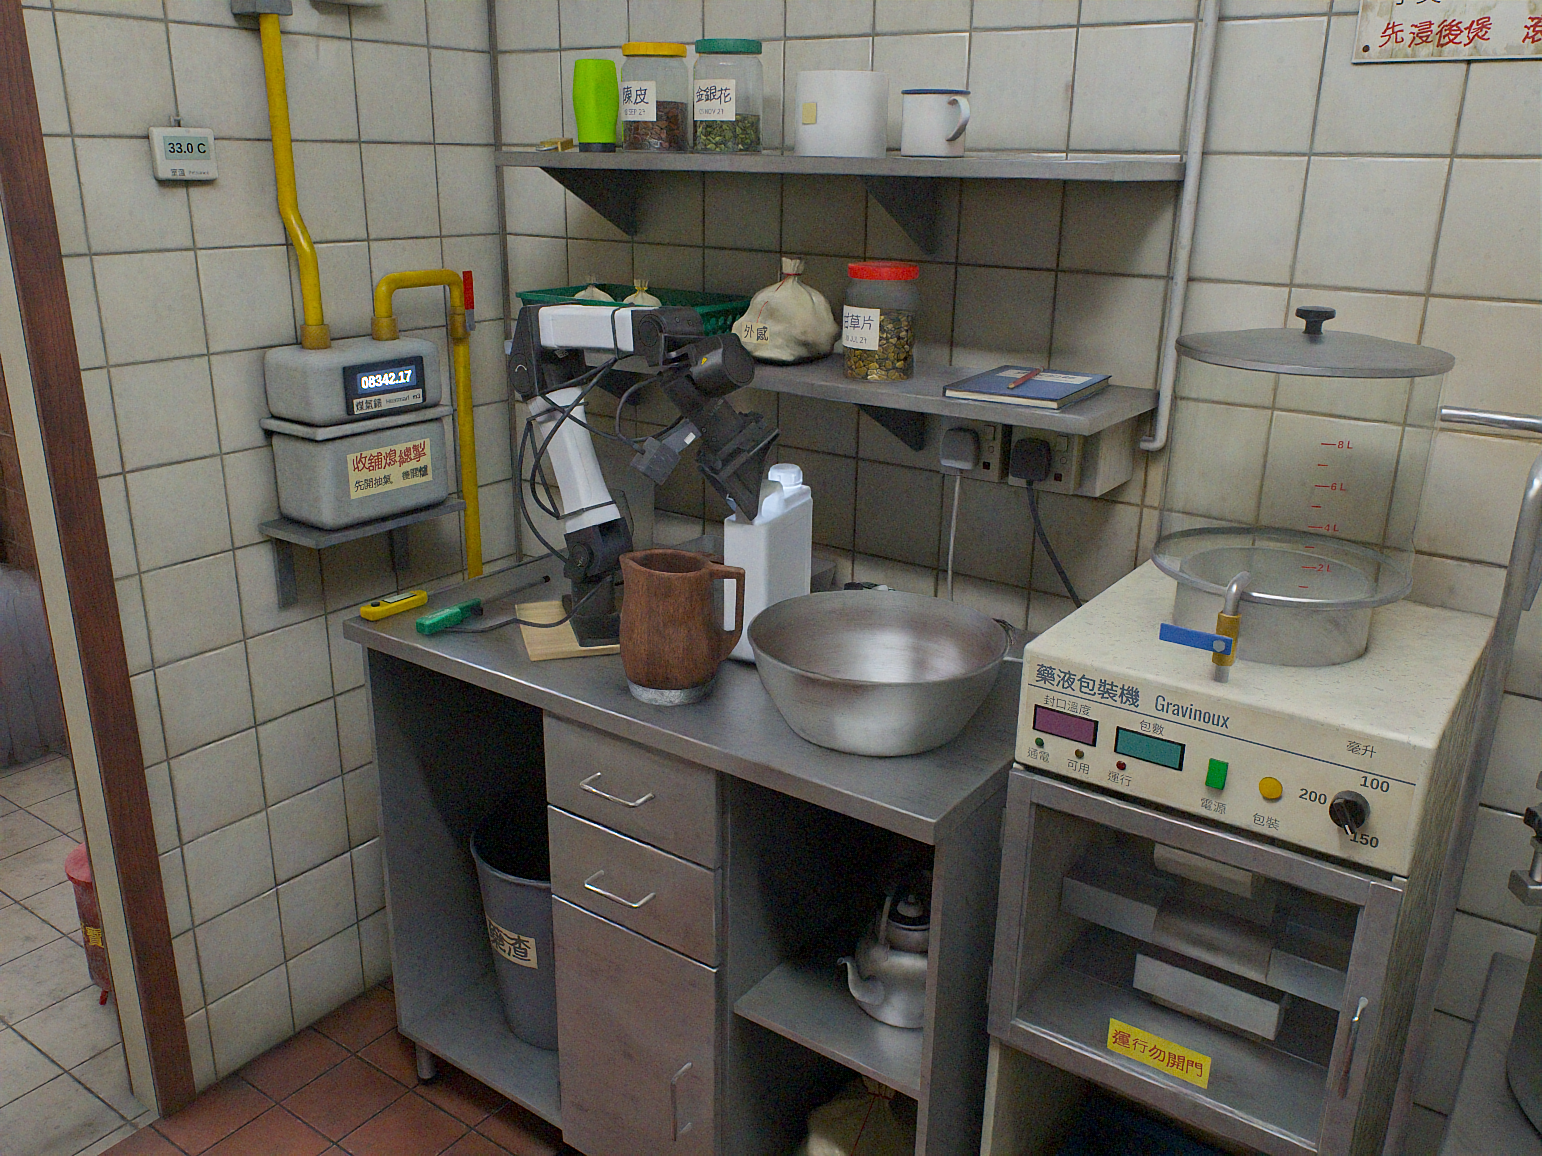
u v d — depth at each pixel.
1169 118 1.567
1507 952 1.586
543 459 2.371
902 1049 1.553
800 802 1.673
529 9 2.115
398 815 2.008
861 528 1.992
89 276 1.710
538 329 1.707
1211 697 1.234
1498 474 1.457
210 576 1.947
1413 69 1.404
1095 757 1.324
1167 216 1.599
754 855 1.603
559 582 2.037
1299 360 1.190
